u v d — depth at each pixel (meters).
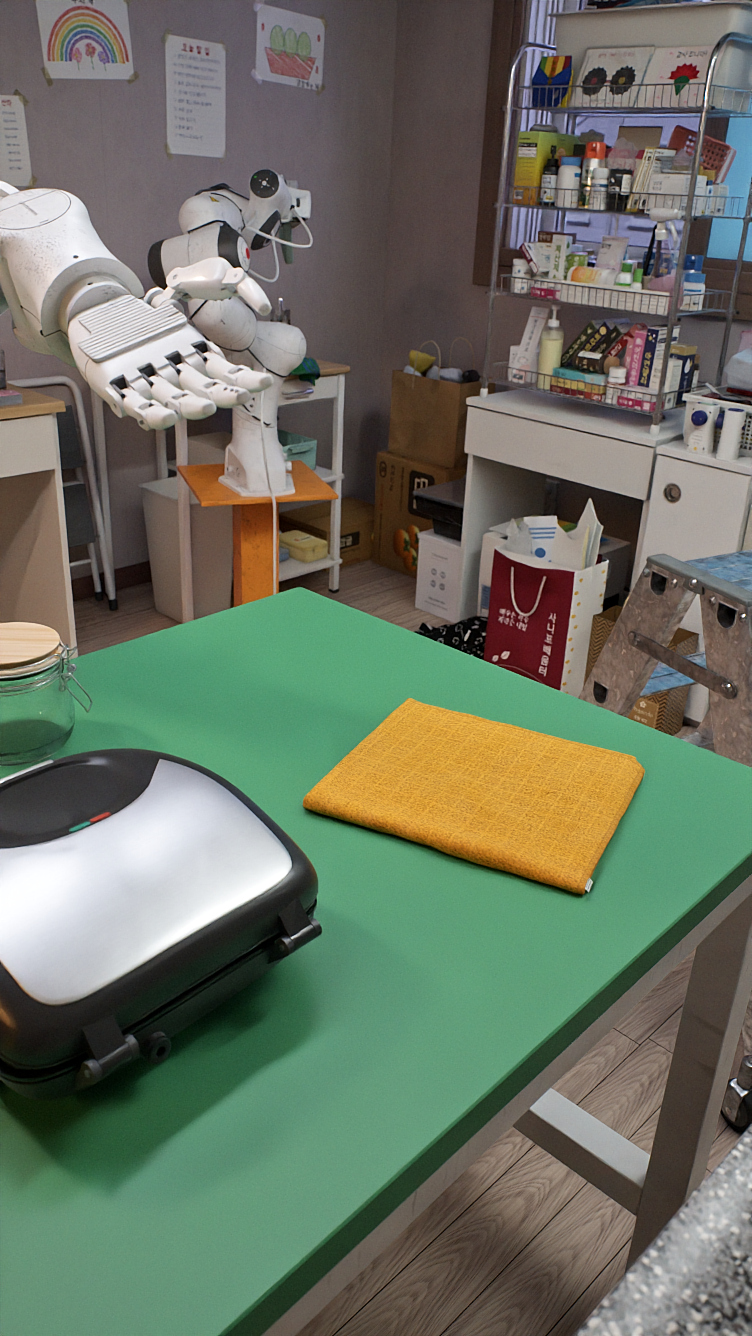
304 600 1.369
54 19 2.697
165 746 1.012
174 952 0.621
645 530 2.650
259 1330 0.532
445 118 3.437
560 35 2.615
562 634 2.645
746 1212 0.484
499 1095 0.662
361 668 1.190
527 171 2.691
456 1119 0.629
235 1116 0.623
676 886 0.847
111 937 0.613
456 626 3.000
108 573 3.230
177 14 2.926
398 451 3.593
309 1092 0.642
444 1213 1.427
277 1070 0.656
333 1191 0.580
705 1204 0.486
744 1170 0.504
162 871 0.657
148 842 0.673
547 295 2.751
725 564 1.611
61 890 0.628
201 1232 0.555
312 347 3.674
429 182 3.554
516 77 3.197
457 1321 1.294
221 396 0.623
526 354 2.907
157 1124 0.615
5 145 2.714
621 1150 1.263
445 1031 0.692
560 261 2.768
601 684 1.723
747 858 0.891
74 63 2.769
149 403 0.642
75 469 3.137
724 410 2.501
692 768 1.019
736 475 2.438
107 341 0.679
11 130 2.712
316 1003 0.710
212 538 3.072
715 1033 1.078
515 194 2.735
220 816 0.711
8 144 2.719
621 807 0.929
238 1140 0.608
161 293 0.721
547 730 1.076
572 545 2.594
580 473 2.757
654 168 2.468
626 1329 0.432
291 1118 0.624
